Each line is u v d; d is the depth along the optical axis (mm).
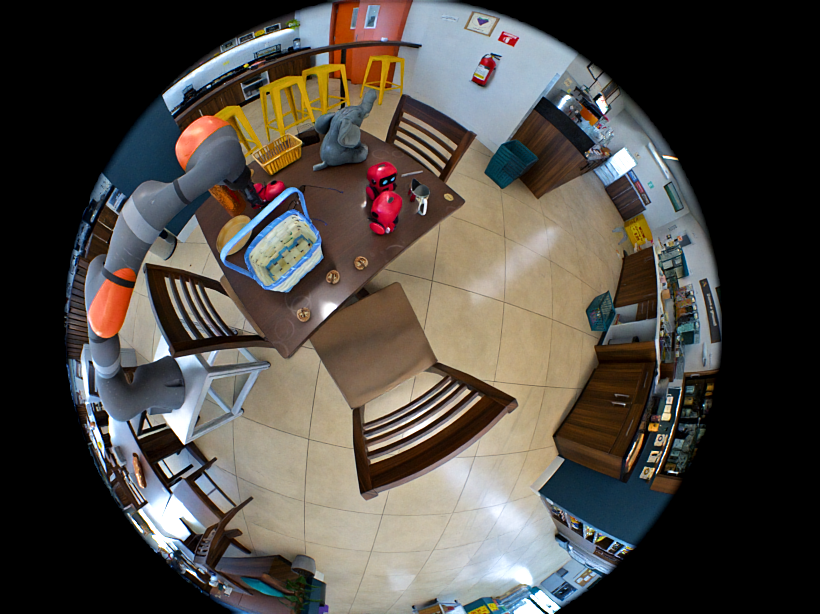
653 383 632
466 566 1097
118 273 103
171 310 378
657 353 719
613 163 1759
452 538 1153
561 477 1116
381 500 1147
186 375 530
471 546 1153
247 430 1082
